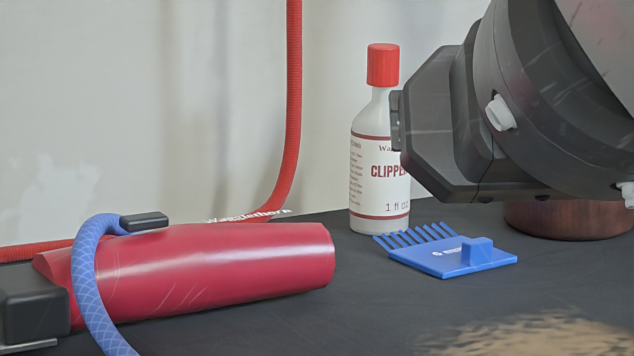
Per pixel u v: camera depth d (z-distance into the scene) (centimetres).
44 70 90.8
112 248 76.1
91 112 92.8
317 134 100.5
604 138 46.8
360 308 80.8
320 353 74.8
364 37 100.5
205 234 78.0
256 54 97.1
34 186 92.1
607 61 44.2
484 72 51.9
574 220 91.5
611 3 41.9
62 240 87.8
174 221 97.0
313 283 81.1
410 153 59.0
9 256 86.3
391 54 90.5
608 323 79.3
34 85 90.7
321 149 100.9
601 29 43.4
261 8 96.6
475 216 96.7
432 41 103.1
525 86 47.9
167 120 95.2
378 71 90.7
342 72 100.3
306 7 98.0
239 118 97.5
